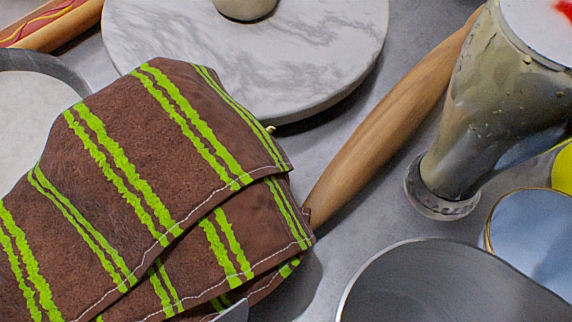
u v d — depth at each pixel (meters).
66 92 0.394
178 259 0.247
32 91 0.398
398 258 0.226
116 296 0.259
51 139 0.271
